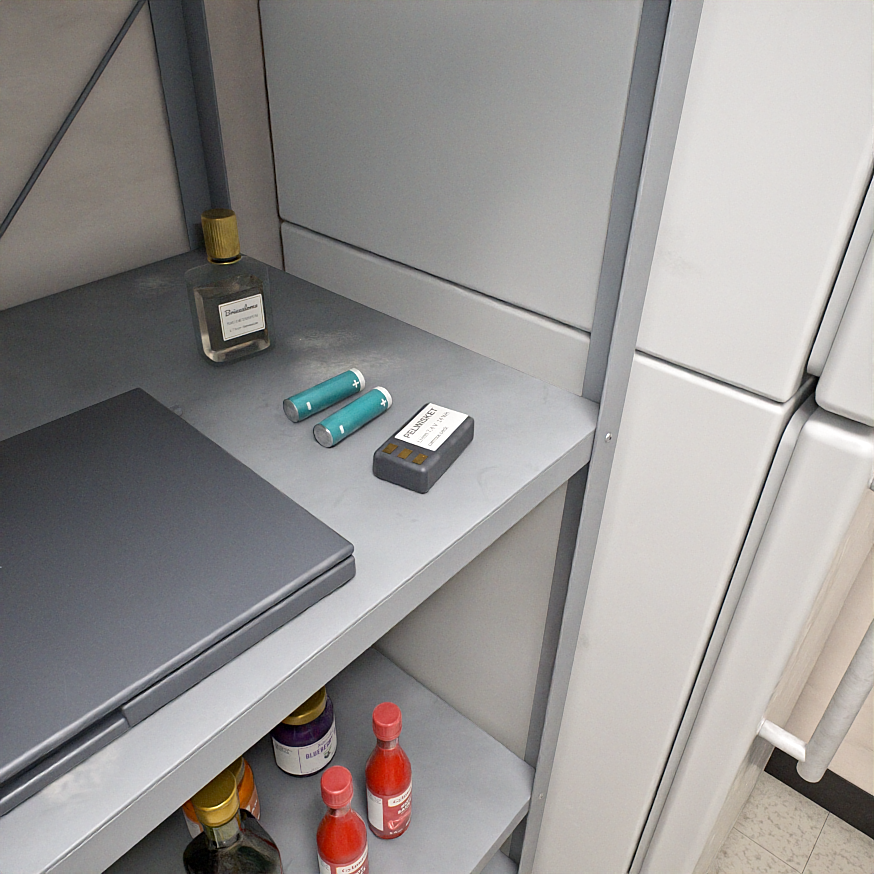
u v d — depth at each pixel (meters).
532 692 0.867
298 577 0.386
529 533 0.752
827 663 1.275
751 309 0.508
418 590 0.439
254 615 0.370
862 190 0.441
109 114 0.693
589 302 0.590
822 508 0.536
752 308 0.507
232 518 0.422
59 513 0.421
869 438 0.503
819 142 0.439
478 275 0.652
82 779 0.323
